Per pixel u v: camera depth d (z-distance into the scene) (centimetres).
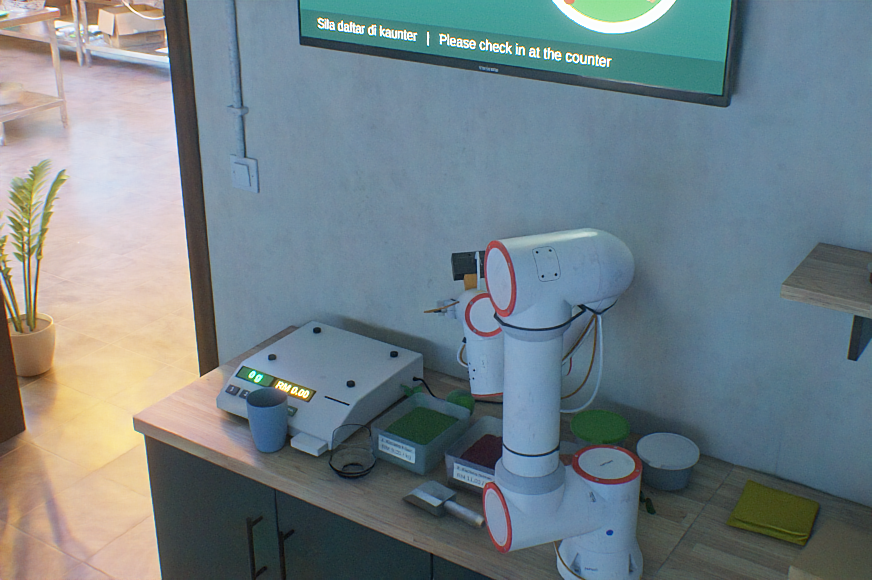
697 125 205.3
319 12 236.1
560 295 165.4
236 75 263.2
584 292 166.8
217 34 264.5
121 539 344.7
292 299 280.5
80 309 496.8
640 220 218.4
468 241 243.6
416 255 253.1
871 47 183.9
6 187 649.0
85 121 776.7
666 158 211.0
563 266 164.4
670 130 208.6
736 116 200.6
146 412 244.0
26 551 339.5
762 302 209.9
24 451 390.7
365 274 263.8
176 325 481.7
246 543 237.2
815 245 200.5
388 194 251.7
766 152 199.8
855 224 195.2
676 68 196.2
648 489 216.5
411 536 205.7
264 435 226.1
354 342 255.8
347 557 220.2
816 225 199.1
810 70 190.7
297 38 251.3
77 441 396.5
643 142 212.5
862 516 208.2
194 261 294.7
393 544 211.4
